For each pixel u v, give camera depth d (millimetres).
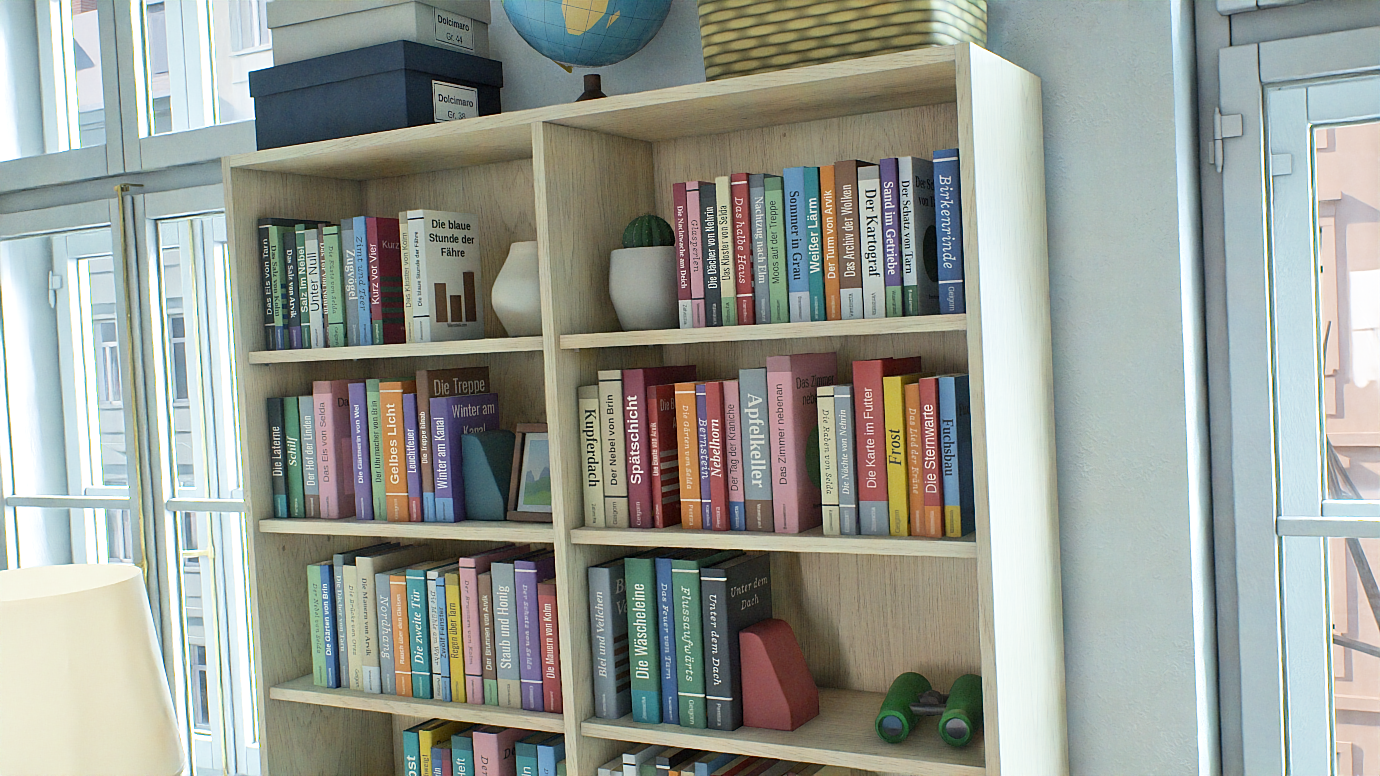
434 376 1995
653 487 1811
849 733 1734
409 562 2119
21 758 1670
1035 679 1682
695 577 1779
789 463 1701
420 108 1984
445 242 2006
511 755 1981
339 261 2047
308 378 2223
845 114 1881
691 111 1791
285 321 2114
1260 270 1788
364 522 2030
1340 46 1727
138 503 2791
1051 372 1782
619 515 1830
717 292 1743
